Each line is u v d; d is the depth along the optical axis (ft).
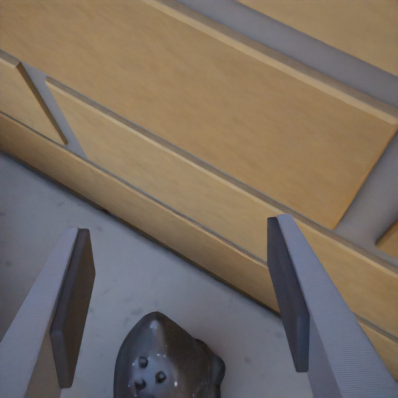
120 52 0.467
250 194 0.595
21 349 0.283
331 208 0.497
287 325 0.336
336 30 0.305
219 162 0.548
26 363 0.274
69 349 0.315
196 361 0.666
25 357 0.278
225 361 0.982
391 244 0.504
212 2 0.359
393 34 0.286
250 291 0.986
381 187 0.442
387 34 0.288
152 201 0.859
